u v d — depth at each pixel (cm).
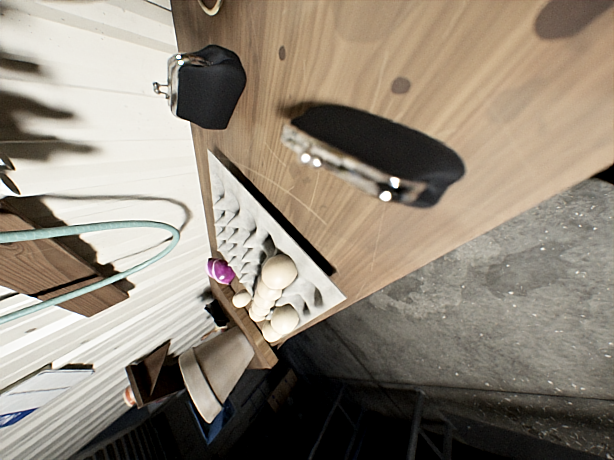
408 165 6.6
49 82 20.9
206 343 63.8
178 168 37.2
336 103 12.2
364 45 9.9
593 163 6.5
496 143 7.9
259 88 16.8
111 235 38.9
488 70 7.3
